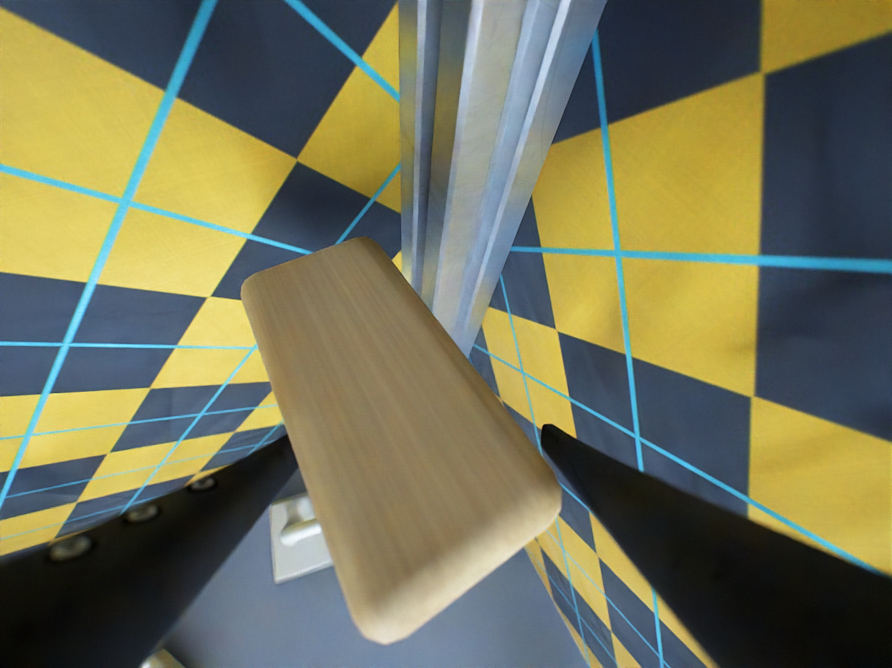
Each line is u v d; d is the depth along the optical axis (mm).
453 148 103
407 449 72
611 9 88
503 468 69
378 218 166
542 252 148
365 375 82
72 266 117
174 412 216
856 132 61
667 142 88
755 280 83
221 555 52
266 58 97
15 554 268
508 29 81
